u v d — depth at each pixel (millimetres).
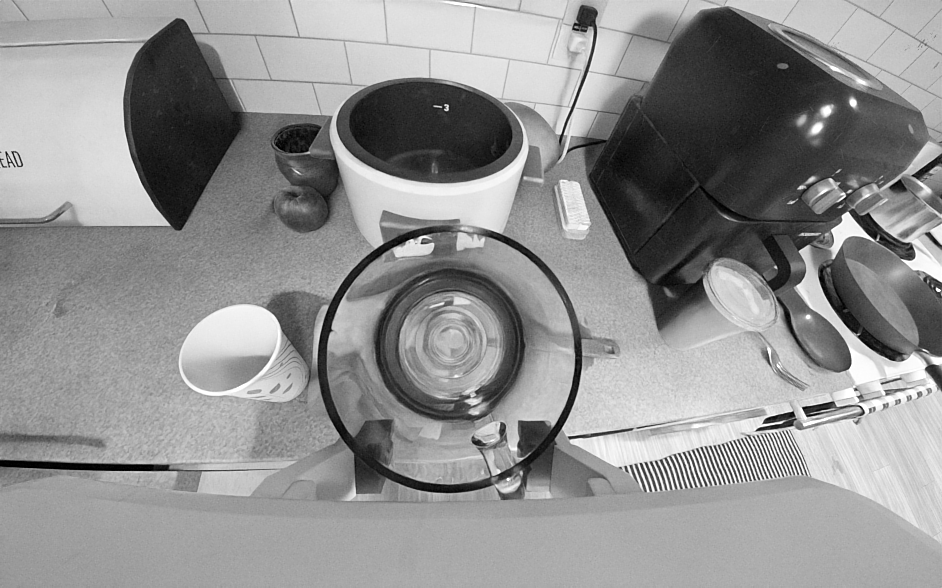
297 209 388
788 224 353
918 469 1311
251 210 439
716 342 443
